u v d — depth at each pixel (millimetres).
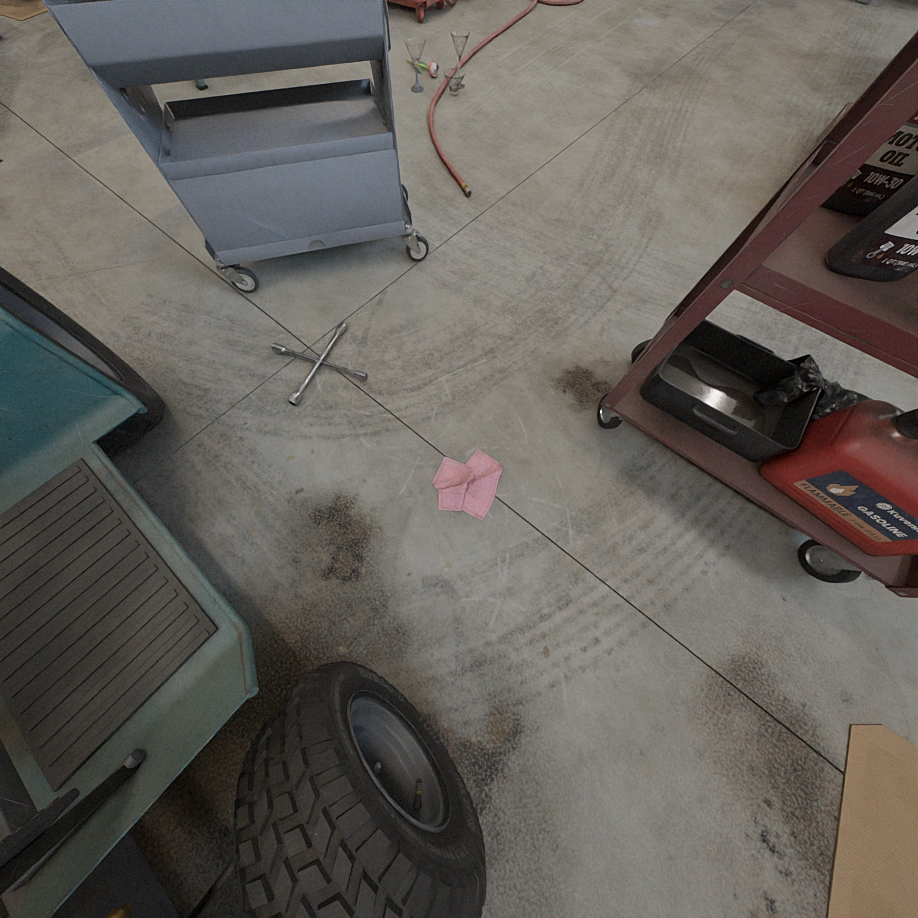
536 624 754
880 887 591
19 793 372
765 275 440
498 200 1379
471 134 1576
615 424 887
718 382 832
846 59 1945
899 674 723
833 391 750
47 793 374
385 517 847
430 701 695
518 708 692
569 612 765
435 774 541
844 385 1025
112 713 399
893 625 761
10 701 403
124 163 1451
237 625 441
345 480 886
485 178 1436
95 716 396
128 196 1360
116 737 394
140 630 434
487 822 622
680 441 770
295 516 846
